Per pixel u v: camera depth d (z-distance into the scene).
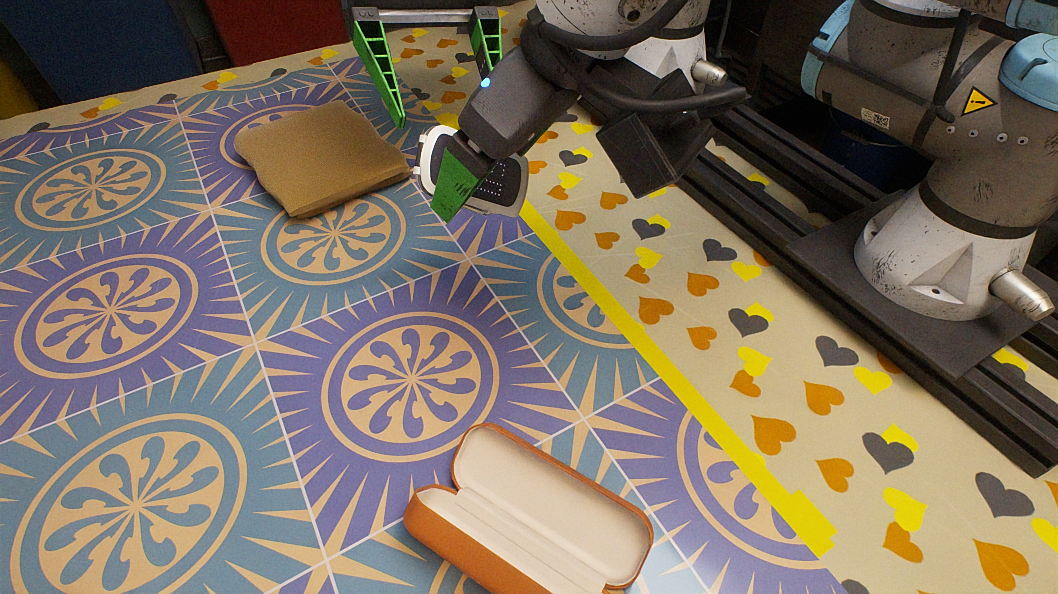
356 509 0.428
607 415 0.482
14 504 0.430
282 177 0.636
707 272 0.598
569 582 0.389
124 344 0.528
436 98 0.827
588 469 0.450
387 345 0.529
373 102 0.814
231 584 0.394
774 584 0.396
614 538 0.400
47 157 0.718
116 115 0.784
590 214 0.658
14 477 0.444
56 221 0.640
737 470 0.451
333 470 0.448
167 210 0.654
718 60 2.270
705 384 0.506
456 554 0.361
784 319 0.556
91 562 0.403
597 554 0.403
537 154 0.736
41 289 0.572
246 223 0.640
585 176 0.706
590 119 0.792
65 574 0.398
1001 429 0.461
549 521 0.417
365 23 0.433
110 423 0.475
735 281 0.589
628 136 0.307
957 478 0.451
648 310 0.563
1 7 1.787
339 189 0.629
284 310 0.556
